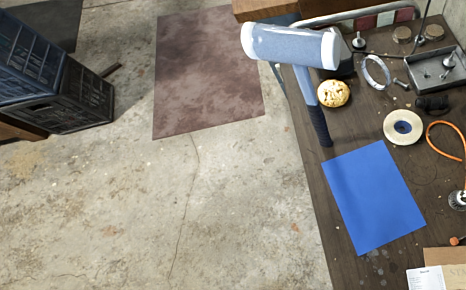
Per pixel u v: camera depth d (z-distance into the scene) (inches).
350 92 24.50
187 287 46.05
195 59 66.71
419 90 23.64
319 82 24.92
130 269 47.11
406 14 27.50
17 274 46.60
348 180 20.99
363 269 18.41
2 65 41.19
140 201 52.07
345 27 26.64
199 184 53.61
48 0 75.03
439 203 20.35
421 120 23.35
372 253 18.84
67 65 52.18
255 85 63.63
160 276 46.71
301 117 23.35
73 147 56.64
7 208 51.25
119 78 64.20
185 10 74.01
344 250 18.90
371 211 20.02
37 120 53.78
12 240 48.88
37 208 51.31
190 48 68.18
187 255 48.15
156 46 68.33
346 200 20.34
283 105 61.54
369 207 20.14
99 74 63.68
